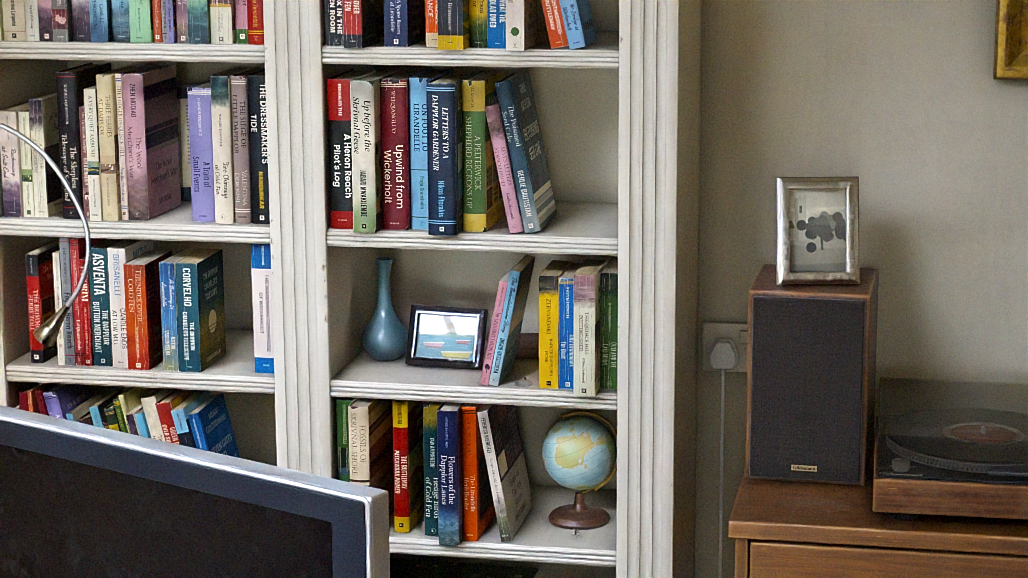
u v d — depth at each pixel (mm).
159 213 3453
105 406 3523
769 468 3311
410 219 3321
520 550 3369
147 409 3473
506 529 3378
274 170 3308
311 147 3291
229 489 2528
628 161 3193
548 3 3187
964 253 3461
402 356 3527
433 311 3456
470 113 3253
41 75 3583
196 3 3291
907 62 3414
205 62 3638
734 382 3585
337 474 3442
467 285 3629
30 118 3408
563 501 3590
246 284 3710
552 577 3713
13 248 3498
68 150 3396
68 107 3381
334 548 2444
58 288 3455
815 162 3478
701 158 3514
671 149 3176
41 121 3406
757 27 3450
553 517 3470
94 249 3434
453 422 3324
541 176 3343
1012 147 3410
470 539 3390
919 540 3083
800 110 3465
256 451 3774
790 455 3299
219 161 3353
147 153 3391
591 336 3250
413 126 3284
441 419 3326
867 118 3446
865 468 3291
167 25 3312
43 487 2734
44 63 3593
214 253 3473
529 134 3305
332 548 2446
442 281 3637
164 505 2606
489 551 3379
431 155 3241
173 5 3307
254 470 2510
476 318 3434
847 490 3275
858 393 3252
